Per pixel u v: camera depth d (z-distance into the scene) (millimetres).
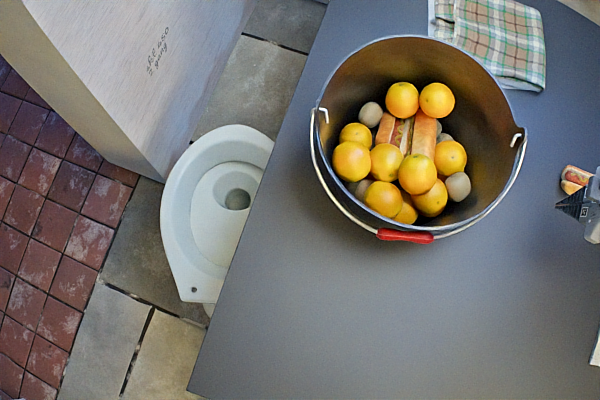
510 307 941
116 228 1708
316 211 988
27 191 1735
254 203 992
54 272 1669
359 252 970
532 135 1026
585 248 966
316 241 975
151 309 1644
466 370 914
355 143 851
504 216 984
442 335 931
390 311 943
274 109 1801
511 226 979
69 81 986
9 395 1554
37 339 1607
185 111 1619
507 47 1047
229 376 915
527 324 932
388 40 829
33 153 1770
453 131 987
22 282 1655
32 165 1758
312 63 1062
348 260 966
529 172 1006
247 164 1456
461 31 1040
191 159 1352
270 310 945
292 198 994
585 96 1051
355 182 944
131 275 1666
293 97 1044
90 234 1698
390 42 837
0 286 1649
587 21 1107
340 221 984
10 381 1564
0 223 1712
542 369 908
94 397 1564
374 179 946
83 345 1607
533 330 929
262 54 1853
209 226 1414
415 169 810
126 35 1056
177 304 1643
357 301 948
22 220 1709
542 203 990
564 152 1017
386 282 956
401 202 859
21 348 1597
